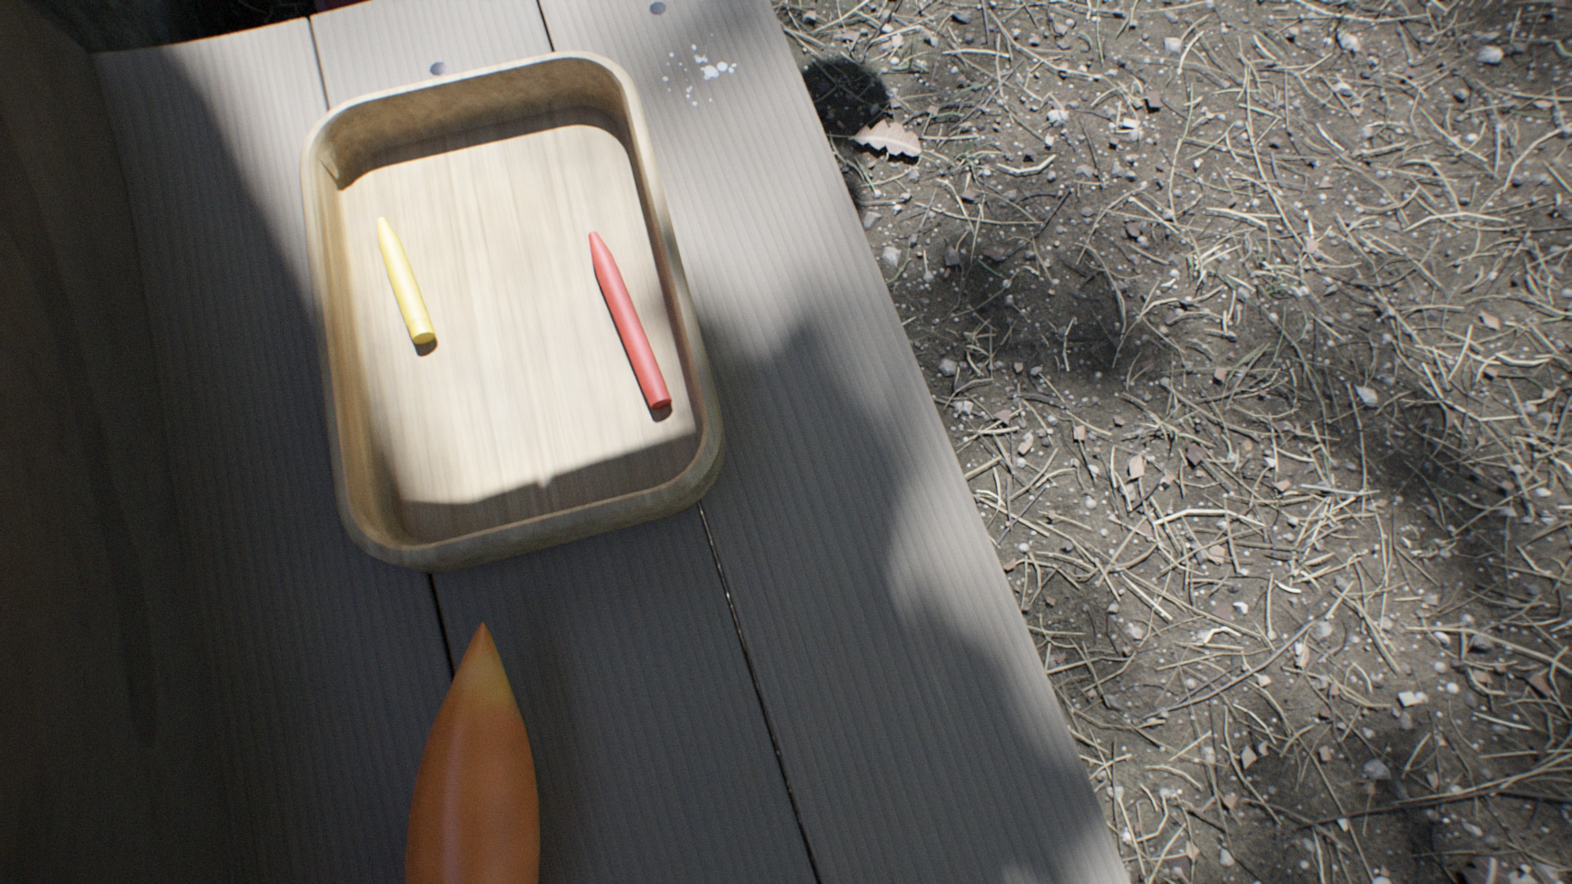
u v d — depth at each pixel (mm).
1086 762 769
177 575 305
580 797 293
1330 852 749
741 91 373
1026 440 847
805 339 342
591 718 301
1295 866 747
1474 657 799
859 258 352
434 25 381
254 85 371
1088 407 863
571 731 299
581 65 345
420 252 344
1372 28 1000
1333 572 820
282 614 309
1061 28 987
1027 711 304
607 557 316
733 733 300
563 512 293
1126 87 971
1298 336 881
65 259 305
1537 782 771
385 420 324
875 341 342
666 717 301
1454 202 935
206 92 369
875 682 305
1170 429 853
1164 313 893
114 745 255
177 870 264
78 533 267
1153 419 861
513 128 361
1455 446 858
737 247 352
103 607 267
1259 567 820
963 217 918
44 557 253
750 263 351
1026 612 802
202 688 299
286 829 289
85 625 258
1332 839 750
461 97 347
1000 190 931
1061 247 912
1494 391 874
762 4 386
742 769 297
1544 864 753
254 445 326
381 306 337
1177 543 820
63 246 307
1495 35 988
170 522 311
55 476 266
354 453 303
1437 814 761
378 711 300
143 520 297
